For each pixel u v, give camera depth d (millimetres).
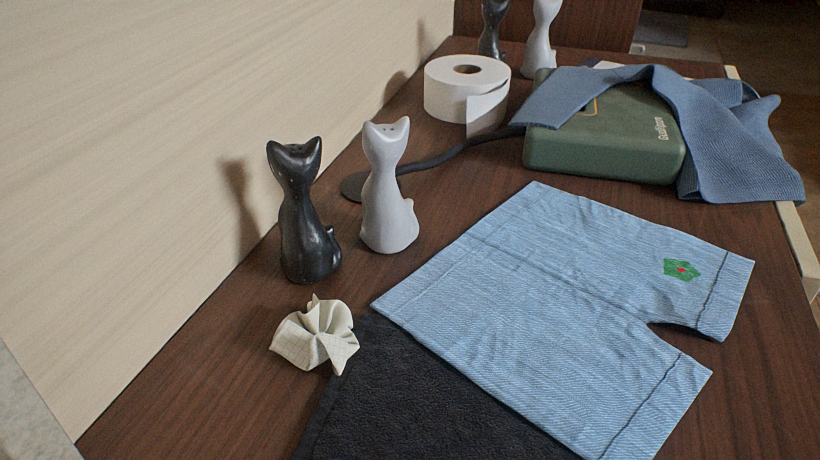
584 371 335
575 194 512
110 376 323
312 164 364
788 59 2445
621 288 401
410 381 333
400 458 292
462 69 663
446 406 319
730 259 430
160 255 343
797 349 359
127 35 285
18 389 245
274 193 465
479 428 307
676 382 333
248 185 424
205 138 363
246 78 393
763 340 365
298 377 340
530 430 306
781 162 527
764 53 2511
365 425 309
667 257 431
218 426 312
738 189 509
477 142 578
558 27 879
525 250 438
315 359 331
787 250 444
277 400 327
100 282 301
